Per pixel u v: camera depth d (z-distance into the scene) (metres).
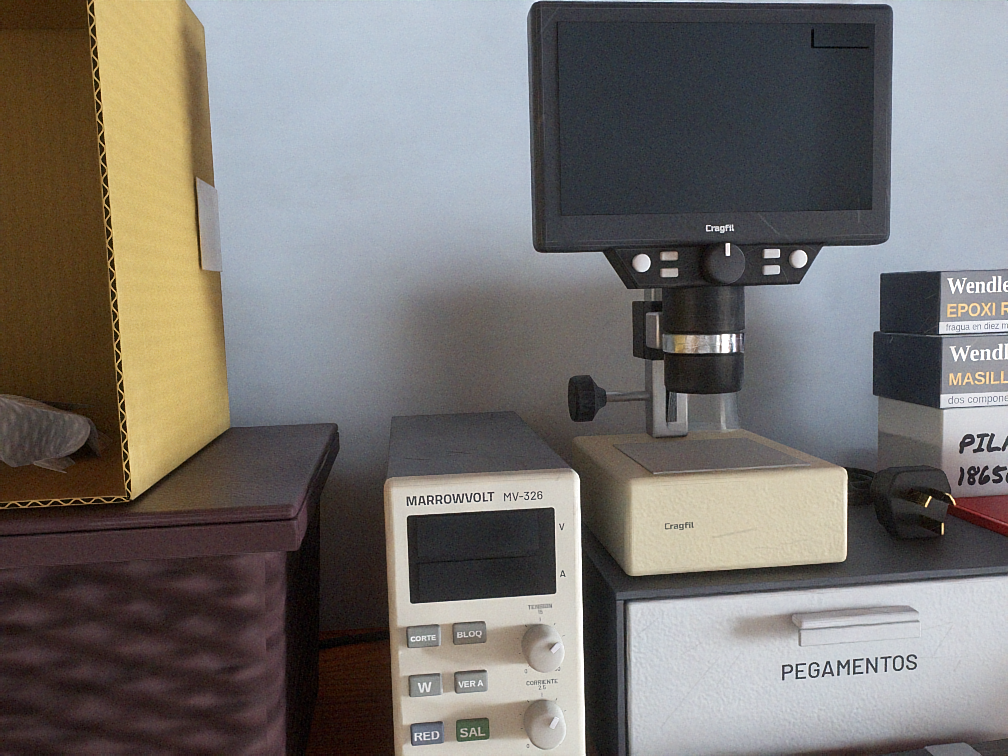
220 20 0.581
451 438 0.456
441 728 0.355
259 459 0.416
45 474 0.372
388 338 0.613
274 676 0.348
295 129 0.593
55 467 0.379
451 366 0.620
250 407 0.607
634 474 0.412
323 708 0.505
